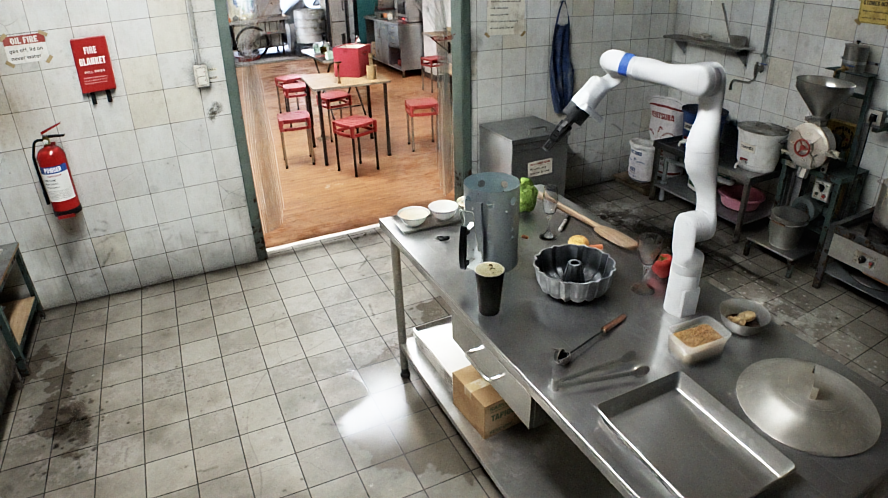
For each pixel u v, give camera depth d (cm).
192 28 296.6
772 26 376.8
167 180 324.4
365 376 268.6
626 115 469.7
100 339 292.3
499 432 209.6
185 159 324.7
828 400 124.9
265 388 260.4
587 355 154.1
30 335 294.0
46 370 267.6
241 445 228.2
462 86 389.8
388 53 917.3
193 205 337.4
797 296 320.4
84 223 310.6
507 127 395.2
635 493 112.5
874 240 302.1
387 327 304.2
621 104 462.4
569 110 173.2
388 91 810.5
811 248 344.6
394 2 989.8
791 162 347.3
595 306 175.3
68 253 312.4
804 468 114.9
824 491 109.0
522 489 185.6
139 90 298.1
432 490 208.9
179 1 289.9
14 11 255.3
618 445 124.6
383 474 215.9
